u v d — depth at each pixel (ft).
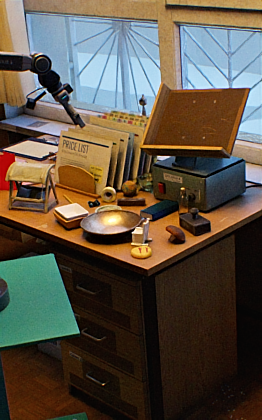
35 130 13.002
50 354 11.007
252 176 10.239
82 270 9.014
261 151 10.531
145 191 10.017
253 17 9.932
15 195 10.224
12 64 6.970
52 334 7.056
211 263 9.304
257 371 10.316
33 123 13.386
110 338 9.056
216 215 9.132
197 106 9.468
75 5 12.175
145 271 8.009
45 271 8.244
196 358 9.525
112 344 9.066
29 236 14.776
